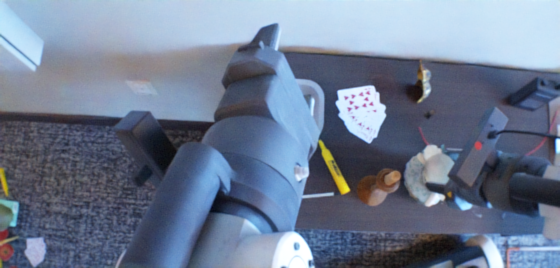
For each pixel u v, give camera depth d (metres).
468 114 0.966
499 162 0.663
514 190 0.597
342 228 0.911
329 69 0.989
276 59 0.397
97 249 1.656
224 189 0.302
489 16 0.821
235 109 0.376
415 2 0.801
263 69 0.393
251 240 0.272
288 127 0.394
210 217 0.297
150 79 1.269
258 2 0.841
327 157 0.929
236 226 0.282
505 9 0.790
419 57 1.028
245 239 0.275
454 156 0.802
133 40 1.024
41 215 1.684
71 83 1.328
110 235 1.669
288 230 0.324
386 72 0.988
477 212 0.917
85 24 0.950
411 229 0.910
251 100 0.370
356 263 1.646
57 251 1.653
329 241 1.665
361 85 0.981
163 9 0.880
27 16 0.914
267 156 0.330
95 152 1.742
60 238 1.664
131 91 1.378
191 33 0.980
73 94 1.432
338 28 0.922
